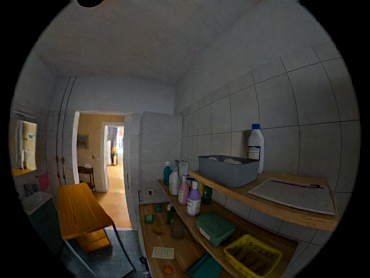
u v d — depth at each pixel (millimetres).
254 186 240
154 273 228
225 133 656
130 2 254
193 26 591
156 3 326
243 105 525
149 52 925
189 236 603
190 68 1209
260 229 296
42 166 535
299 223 61
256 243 196
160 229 667
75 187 786
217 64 728
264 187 210
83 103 1074
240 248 220
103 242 708
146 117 1123
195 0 312
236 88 565
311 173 178
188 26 594
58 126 838
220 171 302
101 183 2347
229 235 290
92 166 2267
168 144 1224
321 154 149
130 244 921
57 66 491
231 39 543
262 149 353
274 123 359
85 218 427
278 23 174
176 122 1278
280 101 322
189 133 1128
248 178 267
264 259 118
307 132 213
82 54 601
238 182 249
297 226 147
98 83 1174
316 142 174
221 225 332
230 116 619
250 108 482
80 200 611
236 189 239
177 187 751
